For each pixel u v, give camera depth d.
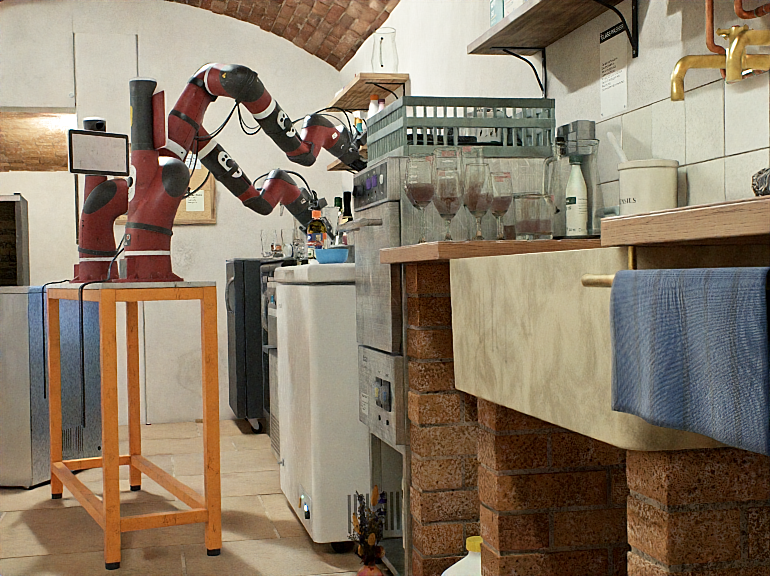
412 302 2.536
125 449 5.171
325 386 3.076
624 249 1.301
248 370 5.538
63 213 8.294
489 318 1.811
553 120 2.698
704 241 1.141
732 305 0.910
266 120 3.488
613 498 2.009
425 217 2.595
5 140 7.645
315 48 6.072
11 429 4.224
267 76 6.193
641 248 1.293
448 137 2.645
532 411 1.623
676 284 1.013
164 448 5.173
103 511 3.044
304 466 3.239
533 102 2.685
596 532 2.005
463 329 1.967
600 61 2.651
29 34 5.923
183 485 3.510
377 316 2.733
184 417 6.108
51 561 3.128
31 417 4.209
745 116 2.012
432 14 4.206
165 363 6.084
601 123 2.647
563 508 1.994
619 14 2.447
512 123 2.672
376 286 2.736
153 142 3.186
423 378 2.490
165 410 6.086
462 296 1.964
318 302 3.070
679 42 2.263
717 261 1.312
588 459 1.998
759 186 1.065
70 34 5.968
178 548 3.241
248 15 6.015
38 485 4.307
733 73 1.644
